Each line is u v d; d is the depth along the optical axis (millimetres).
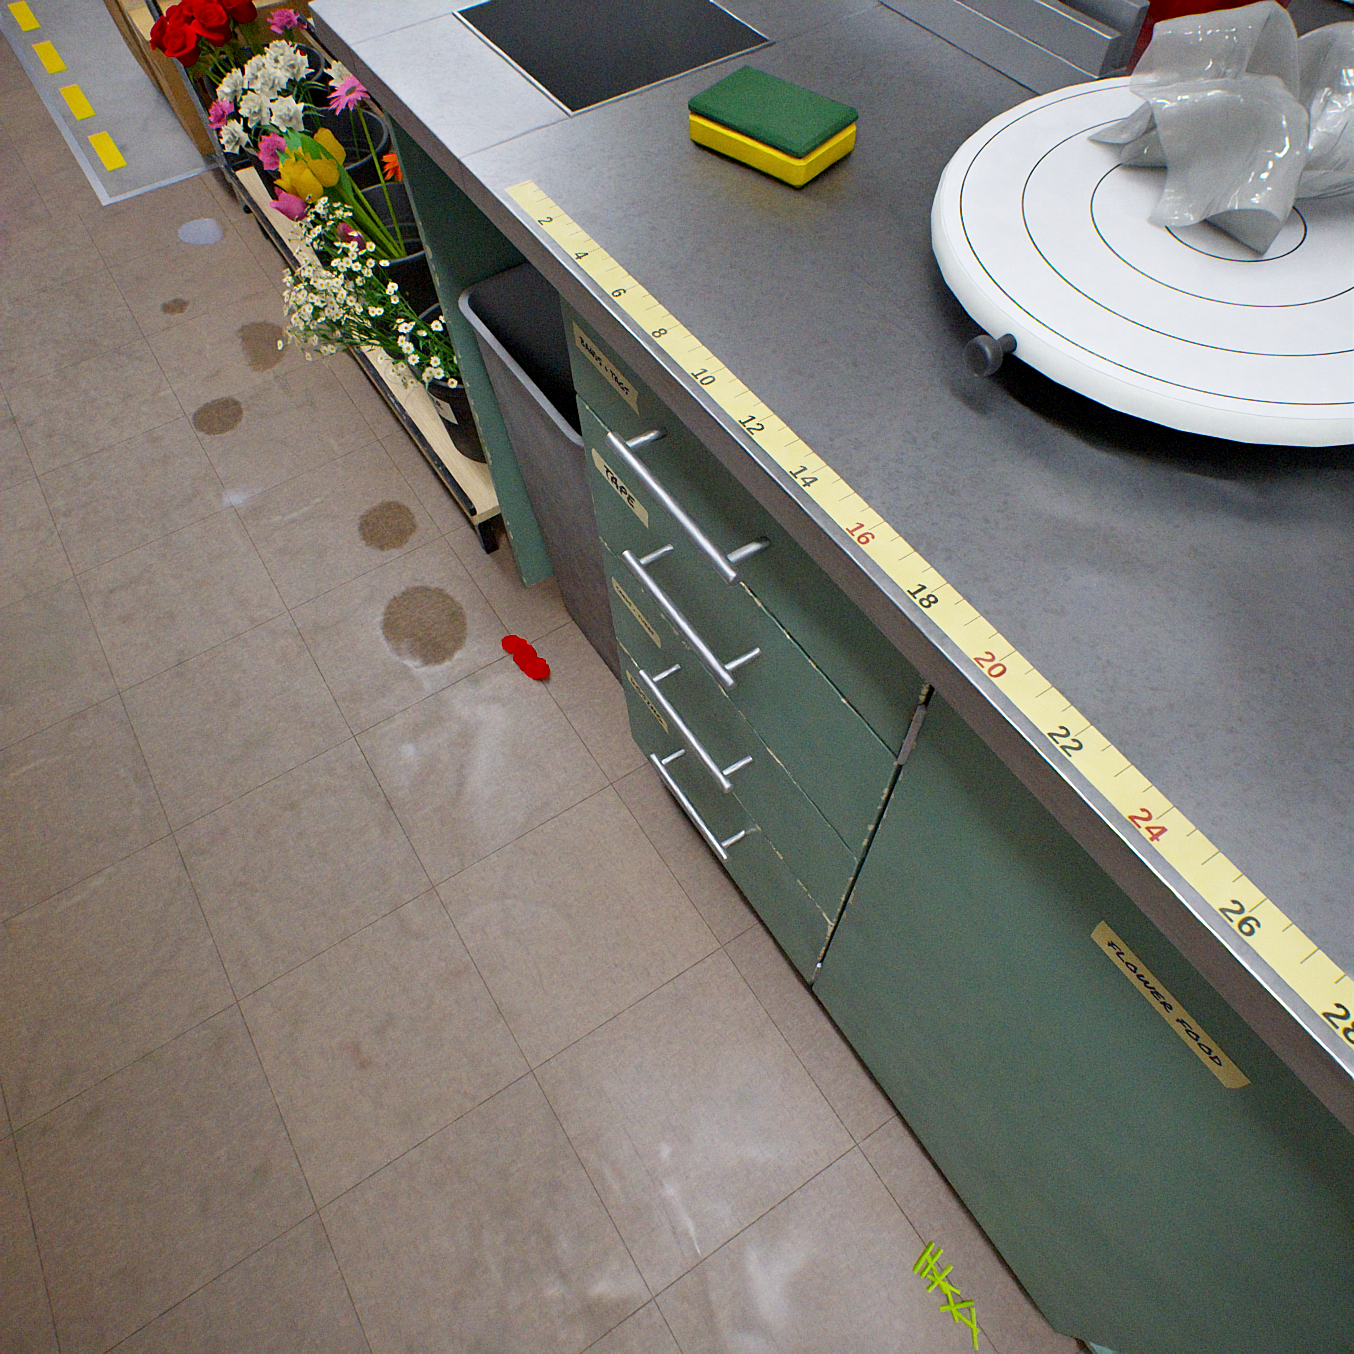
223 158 2150
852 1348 1059
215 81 1789
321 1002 1280
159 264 2173
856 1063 1216
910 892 712
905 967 812
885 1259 1102
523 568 1591
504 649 1572
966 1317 1070
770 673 737
